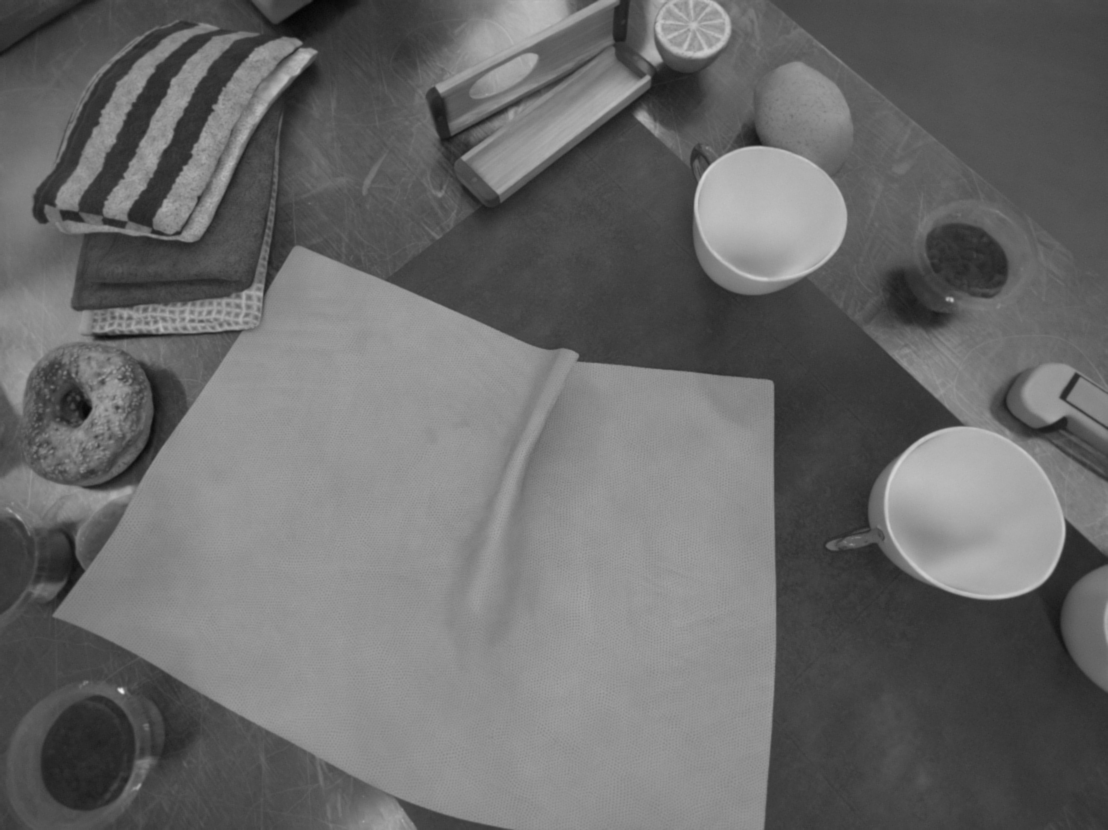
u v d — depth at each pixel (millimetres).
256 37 517
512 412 458
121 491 456
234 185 486
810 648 420
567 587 431
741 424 457
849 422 458
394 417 462
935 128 1555
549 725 410
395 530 442
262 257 487
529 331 478
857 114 525
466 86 499
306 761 411
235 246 468
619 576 432
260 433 460
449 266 493
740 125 524
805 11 1646
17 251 505
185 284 469
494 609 410
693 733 408
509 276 490
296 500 448
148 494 425
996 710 410
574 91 527
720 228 484
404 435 459
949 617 424
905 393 462
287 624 427
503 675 415
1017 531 395
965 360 472
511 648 419
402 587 432
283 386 469
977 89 1580
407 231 505
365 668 420
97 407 437
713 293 484
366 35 552
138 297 466
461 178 500
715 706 411
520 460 417
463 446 456
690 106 530
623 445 454
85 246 490
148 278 464
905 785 400
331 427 461
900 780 401
